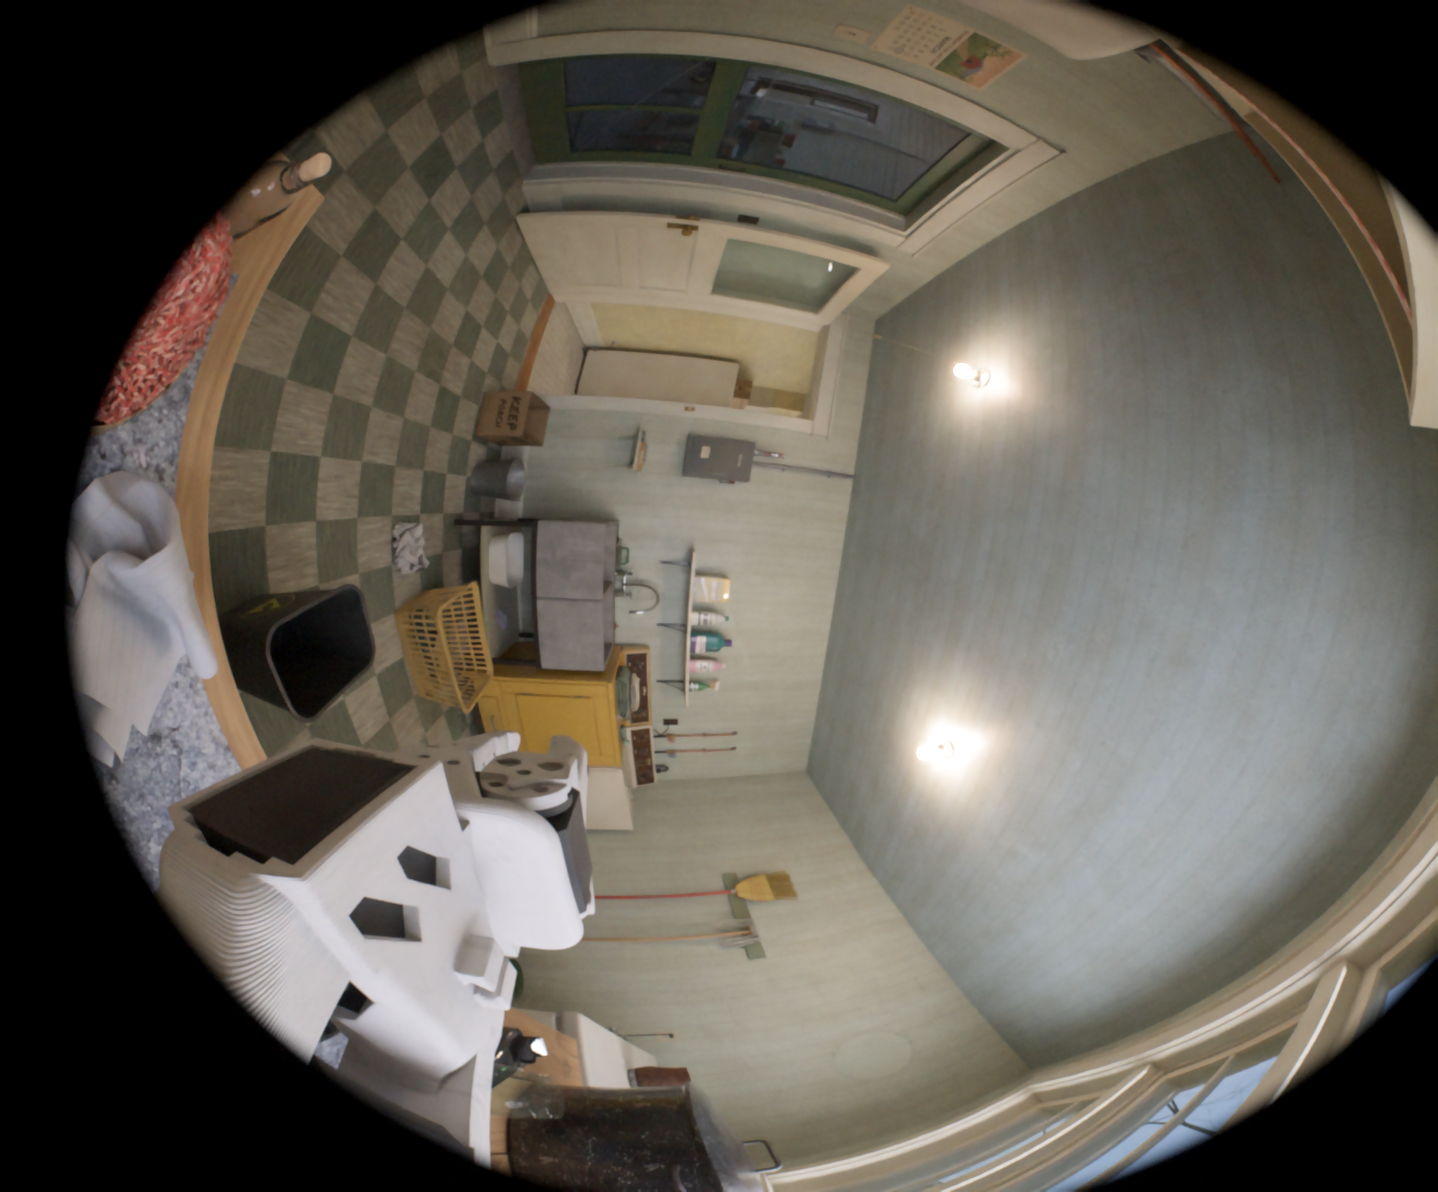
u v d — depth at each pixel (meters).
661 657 2.739
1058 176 0.682
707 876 1.999
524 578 2.280
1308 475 0.471
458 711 1.625
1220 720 0.685
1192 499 0.799
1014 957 1.001
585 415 2.146
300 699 0.403
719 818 2.615
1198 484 0.775
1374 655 0.321
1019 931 1.049
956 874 1.491
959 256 1.538
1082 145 0.439
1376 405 0.235
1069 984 0.713
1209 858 0.567
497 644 1.905
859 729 2.558
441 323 0.905
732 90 0.419
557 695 1.902
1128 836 0.834
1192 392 0.729
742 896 1.818
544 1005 0.736
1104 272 0.848
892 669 2.251
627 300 2.071
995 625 1.546
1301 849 0.338
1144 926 0.626
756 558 2.789
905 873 1.854
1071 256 0.945
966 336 1.643
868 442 2.652
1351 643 0.383
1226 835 0.554
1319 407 0.390
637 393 3.427
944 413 1.865
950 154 0.784
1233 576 0.697
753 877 1.990
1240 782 0.579
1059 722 1.198
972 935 1.261
